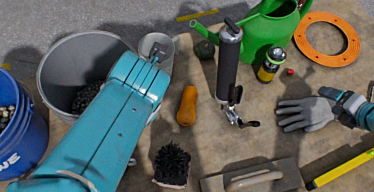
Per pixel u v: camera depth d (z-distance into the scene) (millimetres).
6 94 838
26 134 729
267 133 933
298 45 1076
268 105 978
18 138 697
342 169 843
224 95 884
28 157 781
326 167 896
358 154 922
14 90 805
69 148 228
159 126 918
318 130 950
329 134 946
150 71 360
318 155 912
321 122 936
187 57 1041
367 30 1159
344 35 1139
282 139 927
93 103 279
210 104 965
